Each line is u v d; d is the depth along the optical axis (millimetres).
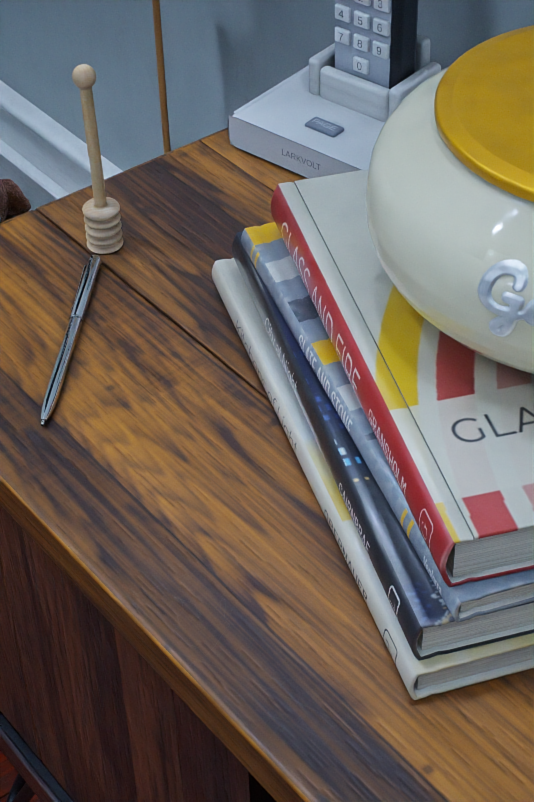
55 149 1577
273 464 697
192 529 666
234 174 884
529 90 610
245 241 750
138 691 691
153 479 691
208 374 746
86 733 792
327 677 603
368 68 877
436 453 588
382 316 654
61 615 737
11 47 1573
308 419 679
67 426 719
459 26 1000
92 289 796
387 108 875
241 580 643
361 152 856
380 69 873
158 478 691
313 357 679
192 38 1277
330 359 674
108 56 1411
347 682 601
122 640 678
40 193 1635
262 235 748
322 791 562
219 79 1270
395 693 596
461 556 564
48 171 1616
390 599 597
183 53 1299
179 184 877
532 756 572
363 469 639
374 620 617
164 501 680
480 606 576
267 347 735
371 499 625
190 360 755
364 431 637
